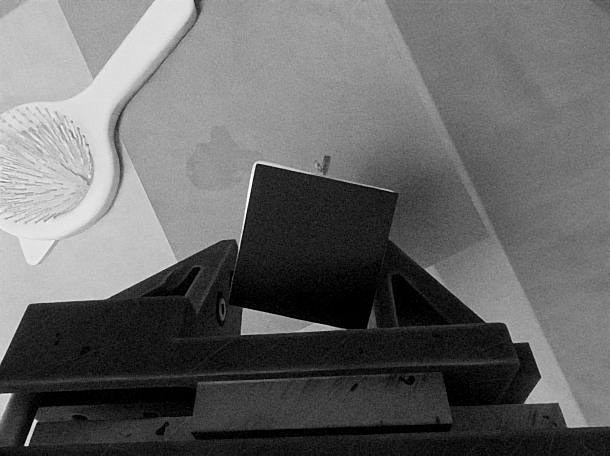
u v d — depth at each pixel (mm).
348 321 105
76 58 329
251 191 102
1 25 329
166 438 76
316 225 103
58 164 290
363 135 332
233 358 75
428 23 341
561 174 336
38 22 331
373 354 73
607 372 325
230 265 121
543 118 339
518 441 63
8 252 317
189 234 322
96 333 81
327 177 103
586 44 345
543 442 62
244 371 74
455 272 327
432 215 329
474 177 333
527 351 97
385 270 116
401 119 334
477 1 344
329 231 103
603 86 342
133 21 333
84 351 79
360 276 104
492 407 74
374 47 338
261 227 103
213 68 332
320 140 331
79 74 329
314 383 74
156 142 326
